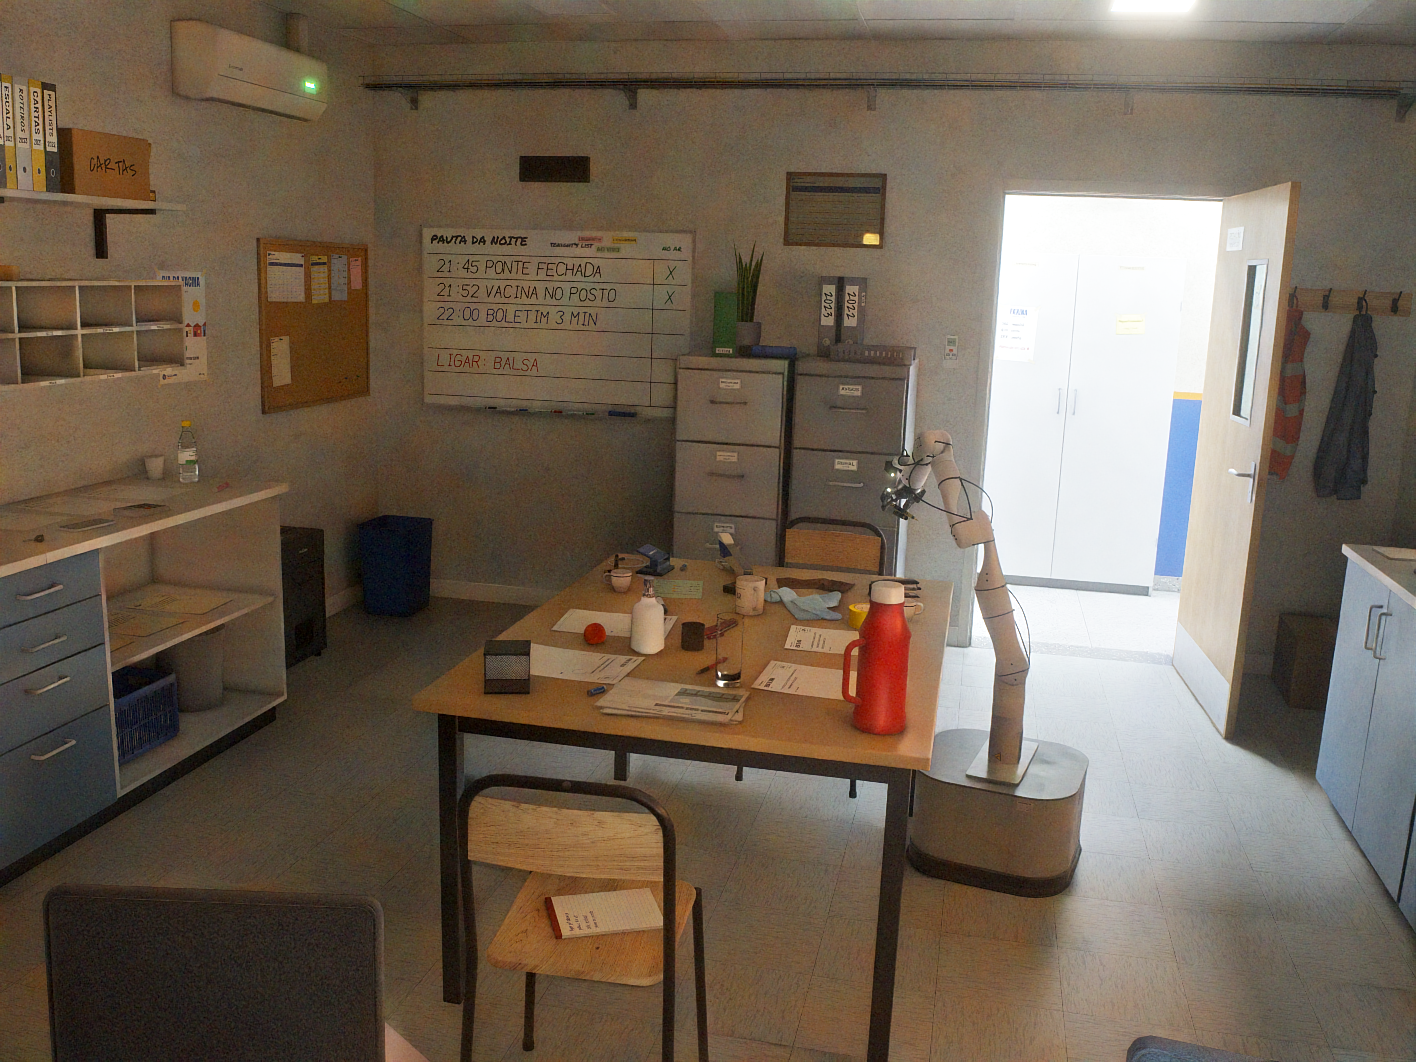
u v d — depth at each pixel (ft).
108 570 14.074
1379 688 11.529
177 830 11.894
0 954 9.581
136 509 12.166
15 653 10.327
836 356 17.446
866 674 8.191
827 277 17.402
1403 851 10.512
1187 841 12.416
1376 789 11.358
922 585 12.354
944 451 11.867
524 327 19.555
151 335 13.711
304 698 15.709
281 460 17.752
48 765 10.810
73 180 12.033
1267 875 11.707
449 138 19.294
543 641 10.056
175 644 13.820
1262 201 14.992
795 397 16.664
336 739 14.389
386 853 11.623
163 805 12.431
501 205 19.312
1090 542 22.469
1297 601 17.735
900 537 17.025
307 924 4.917
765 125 18.165
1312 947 10.393
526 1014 8.634
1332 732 12.892
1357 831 11.787
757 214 18.443
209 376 15.902
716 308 16.730
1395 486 17.132
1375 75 16.195
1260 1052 8.903
